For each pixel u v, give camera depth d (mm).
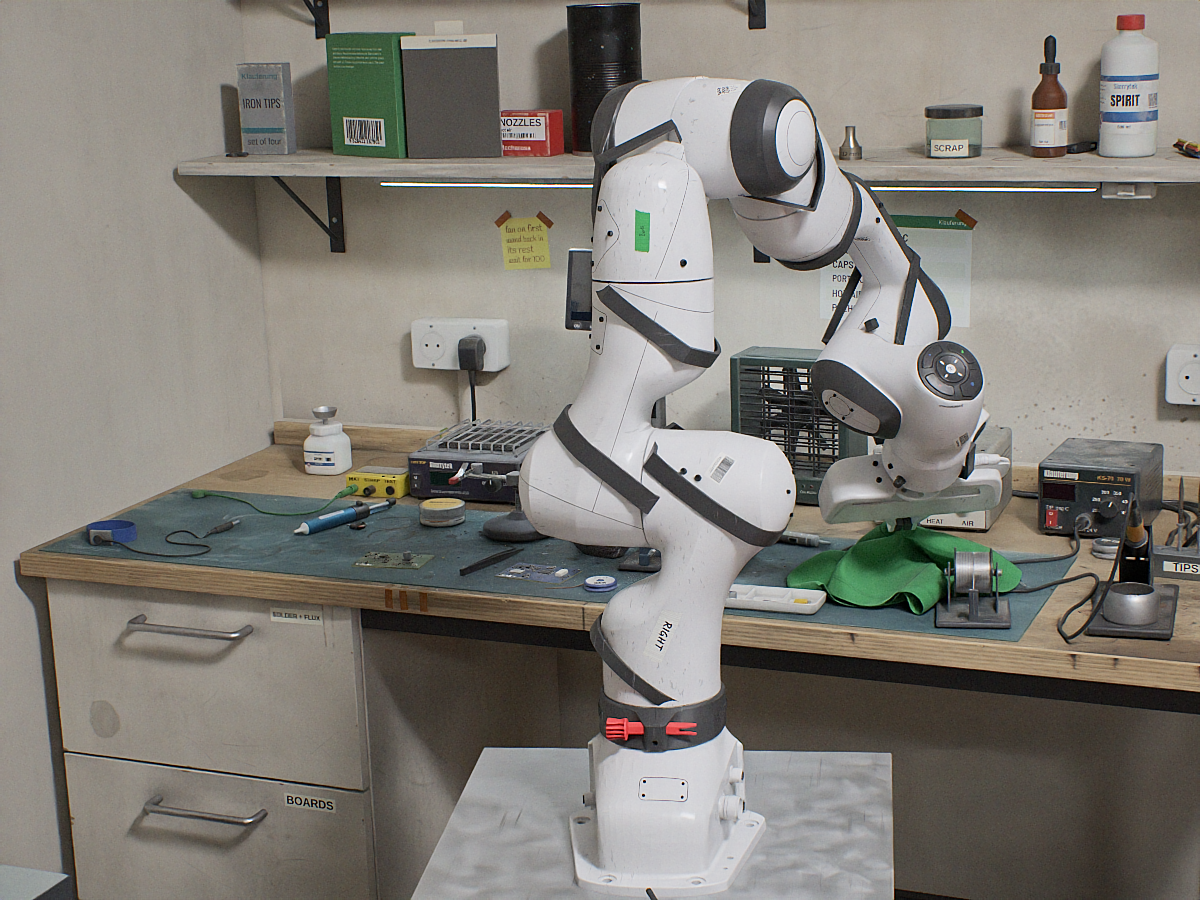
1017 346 2844
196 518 2886
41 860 2874
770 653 2407
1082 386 2821
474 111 2913
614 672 1952
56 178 2817
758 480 1872
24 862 2840
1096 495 2602
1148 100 2576
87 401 2906
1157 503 2688
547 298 3105
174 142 3058
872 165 2635
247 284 3256
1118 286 2772
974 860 3042
